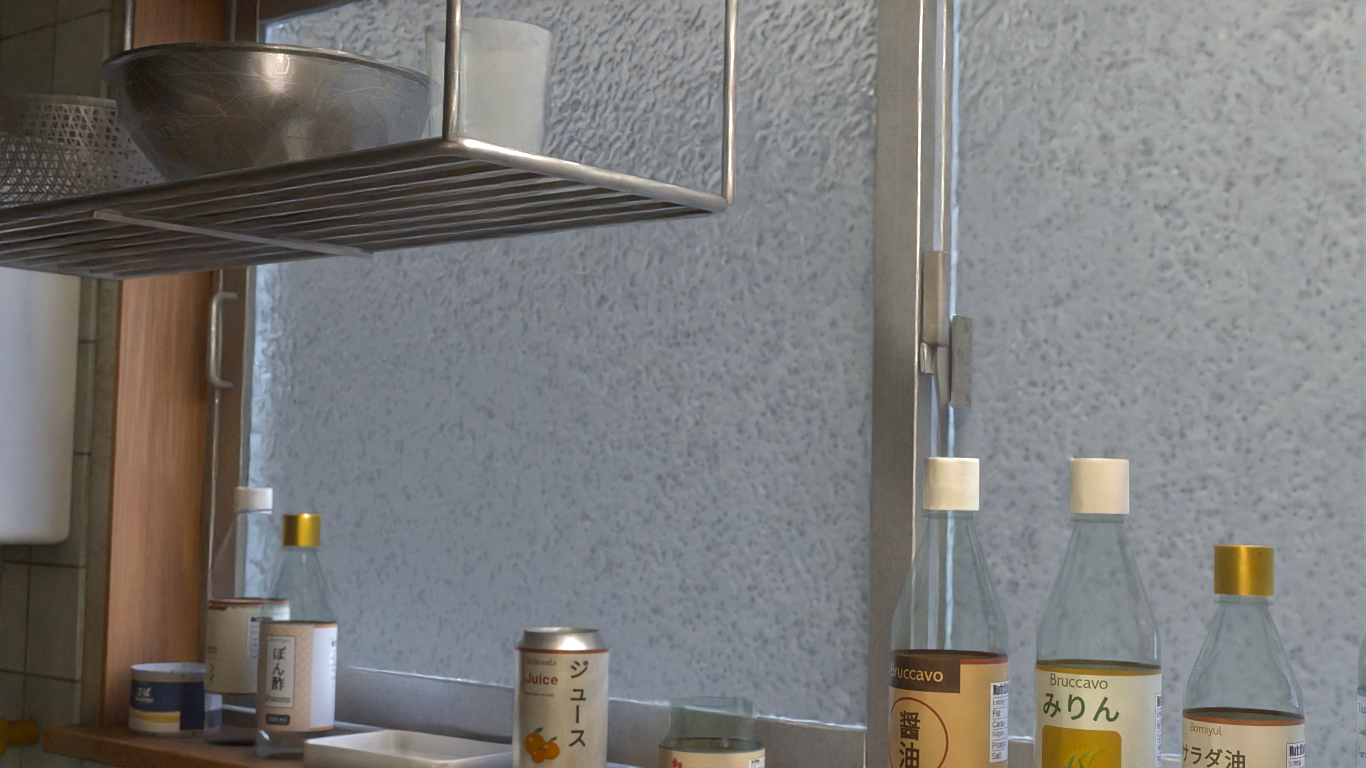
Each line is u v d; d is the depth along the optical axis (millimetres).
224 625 1456
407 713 1448
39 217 1131
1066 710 968
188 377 1628
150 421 1597
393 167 954
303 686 1390
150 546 1593
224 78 1066
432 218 1140
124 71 1101
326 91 1081
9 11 1724
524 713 1237
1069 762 965
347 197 1063
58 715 1589
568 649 1233
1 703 1652
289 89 1072
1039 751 985
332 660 1412
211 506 1630
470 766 1274
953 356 1169
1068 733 967
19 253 1352
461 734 1406
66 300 1598
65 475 1593
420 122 1156
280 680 1389
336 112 1089
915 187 1169
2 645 1657
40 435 1575
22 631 1637
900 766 1024
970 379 1182
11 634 1648
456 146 890
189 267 1394
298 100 1075
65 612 1593
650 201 1060
